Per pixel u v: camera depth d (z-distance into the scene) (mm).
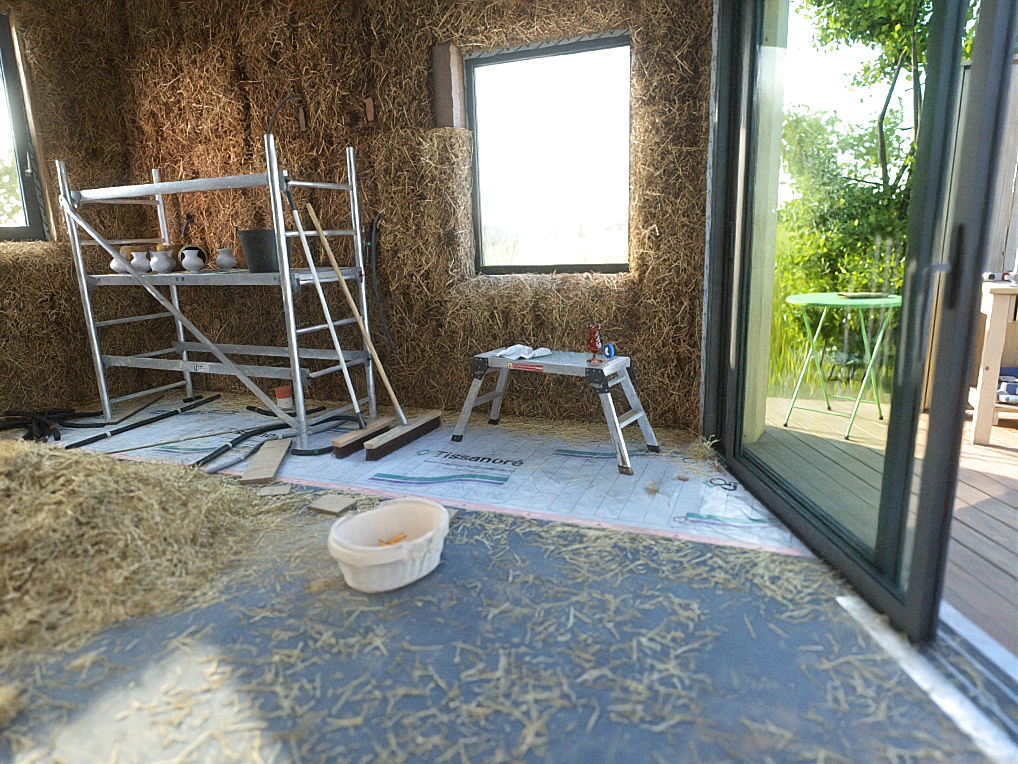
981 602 1943
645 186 3376
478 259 4019
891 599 1852
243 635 1917
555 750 1450
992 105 1439
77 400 4613
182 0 4217
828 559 2189
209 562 2313
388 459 3388
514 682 1674
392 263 4029
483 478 3072
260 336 4611
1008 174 3447
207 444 3752
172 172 4555
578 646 1809
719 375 3294
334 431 3917
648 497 2786
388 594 2107
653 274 3421
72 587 2062
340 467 3296
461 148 3799
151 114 4545
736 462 2968
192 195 4530
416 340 4105
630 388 3290
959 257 1527
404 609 2019
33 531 2128
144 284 3777
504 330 3843
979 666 1661
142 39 4483
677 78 3184
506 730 1513
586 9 3314
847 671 1663
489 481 3035
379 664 1764
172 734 1532
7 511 2188
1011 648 1731
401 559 2081
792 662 1710
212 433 3951
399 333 4145
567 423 3834
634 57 3307
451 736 1501
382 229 3973
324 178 4113
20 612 1908
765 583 2083
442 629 1910
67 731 1562
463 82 3781
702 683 1644
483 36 3574
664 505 2701
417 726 1536
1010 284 3162
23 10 4182
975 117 1459
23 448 2441
